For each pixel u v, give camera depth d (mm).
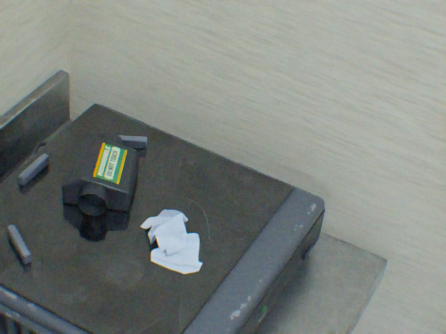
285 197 1227
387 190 1277
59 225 1139
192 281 1088
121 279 1078
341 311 1219
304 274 1267
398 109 1193
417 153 1216
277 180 1252
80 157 1182
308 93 1252
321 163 1310
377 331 1445
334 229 1369
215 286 1086
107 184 1147
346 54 1186
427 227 1277
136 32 1347
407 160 1231
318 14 1173
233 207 1199
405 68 1152
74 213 1159
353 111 1231
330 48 1193
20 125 1344
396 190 1269
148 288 1072
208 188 1224
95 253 1107
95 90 1460
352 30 1161
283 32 1217
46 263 1085
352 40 1169
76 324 1017
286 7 1192
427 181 1233
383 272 1313
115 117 1326
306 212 1213
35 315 1030
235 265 1123
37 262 1084
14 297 1044
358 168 1281
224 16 1250
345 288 1253
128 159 1196
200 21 1276
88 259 1098
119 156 1193
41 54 1363
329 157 1297
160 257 1106
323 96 1243
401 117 1197
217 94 1336
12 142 1341
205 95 1348
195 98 1362
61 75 1413
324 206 1243
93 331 1011
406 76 1158
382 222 1314
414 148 1214
